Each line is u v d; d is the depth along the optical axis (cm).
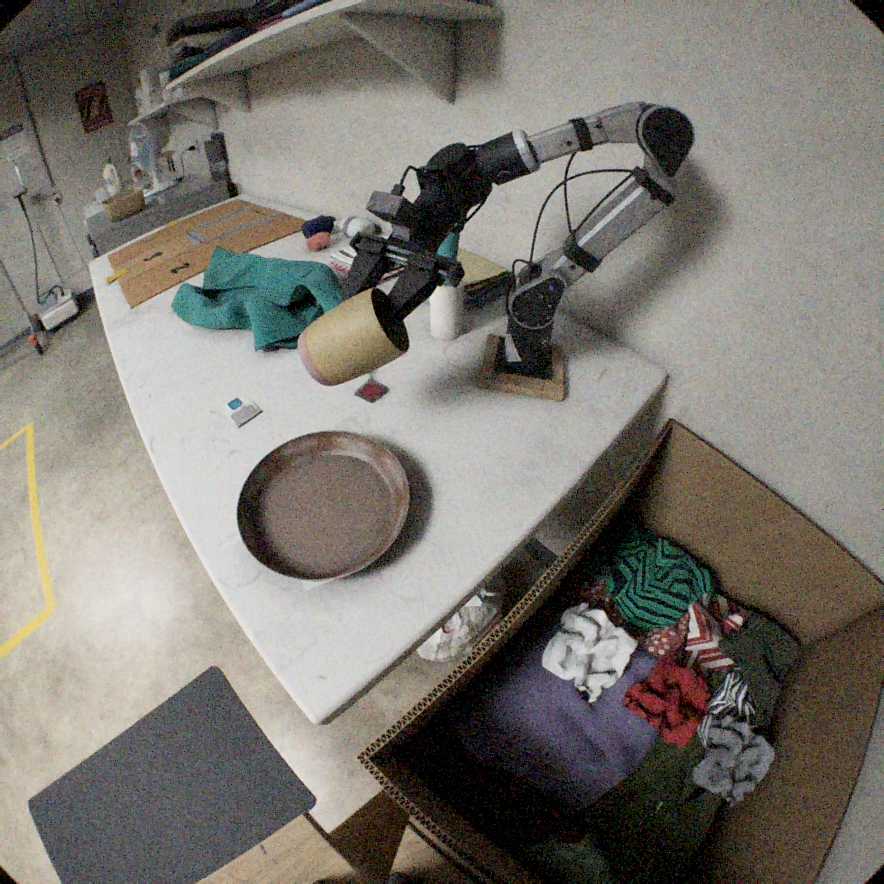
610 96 44.9
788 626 64.4
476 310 76.9
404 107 71.9
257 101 104.6
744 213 42.3
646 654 62.0
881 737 28.1
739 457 64.3
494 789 49.5
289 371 64.7
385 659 37.2
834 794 26.2
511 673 61.6
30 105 140.7
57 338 245.3
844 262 34.3
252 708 103.3
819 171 30.3
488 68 54.1
